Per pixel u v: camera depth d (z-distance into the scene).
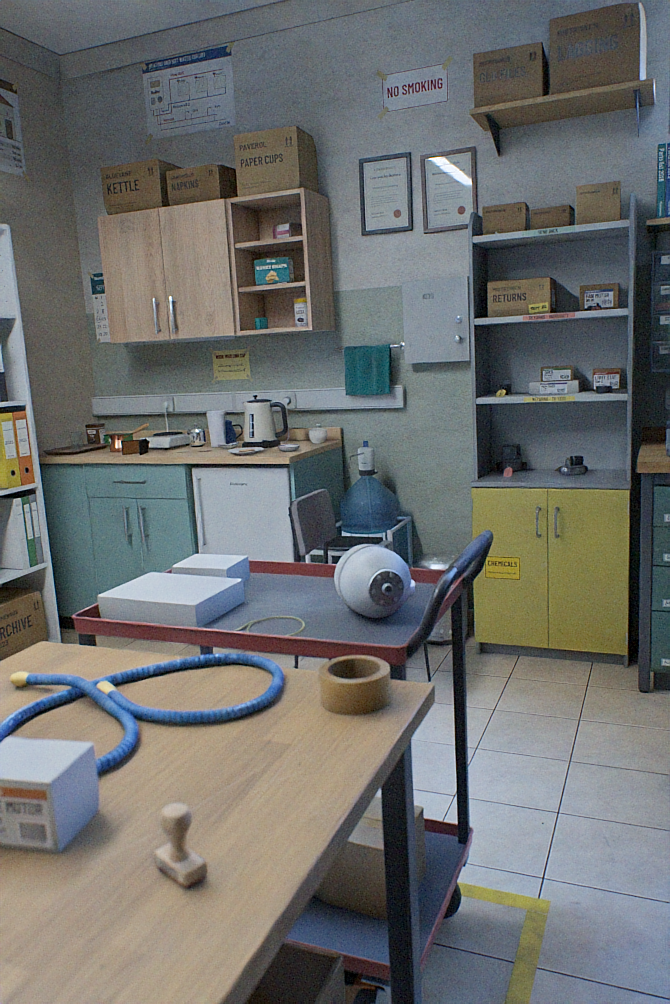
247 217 3.705
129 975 0.653
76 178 4.162
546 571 3.238
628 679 3.106
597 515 3.120
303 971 1.226
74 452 3.849
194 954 0.672
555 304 3.293
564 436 3.452
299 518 2.899
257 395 3.702
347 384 3.713
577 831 2.163
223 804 0.896
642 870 1.990
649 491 2.832
